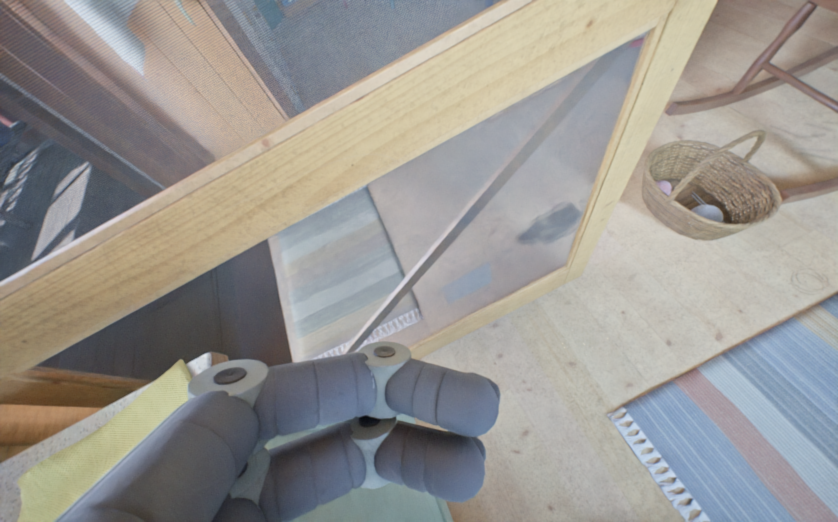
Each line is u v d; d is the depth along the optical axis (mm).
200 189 314
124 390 539
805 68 1164
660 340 947
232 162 307
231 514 59
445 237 577
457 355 1093
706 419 834
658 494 799
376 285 617
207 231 355
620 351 963
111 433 289
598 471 852
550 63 358
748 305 925
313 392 71
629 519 794
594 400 925
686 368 899
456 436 75
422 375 76
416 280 667
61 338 394
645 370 924
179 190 308
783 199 929
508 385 1006
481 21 295
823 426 768
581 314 1041
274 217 376
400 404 76
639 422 869
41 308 349
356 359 79
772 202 908
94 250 320
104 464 272
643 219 1125
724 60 1332
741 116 1197
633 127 518
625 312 1007
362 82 297
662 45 403
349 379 75
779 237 981
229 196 331
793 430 780
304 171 343
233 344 580
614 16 343
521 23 309
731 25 1405
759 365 853
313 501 70
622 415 891
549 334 1040
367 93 307
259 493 66
